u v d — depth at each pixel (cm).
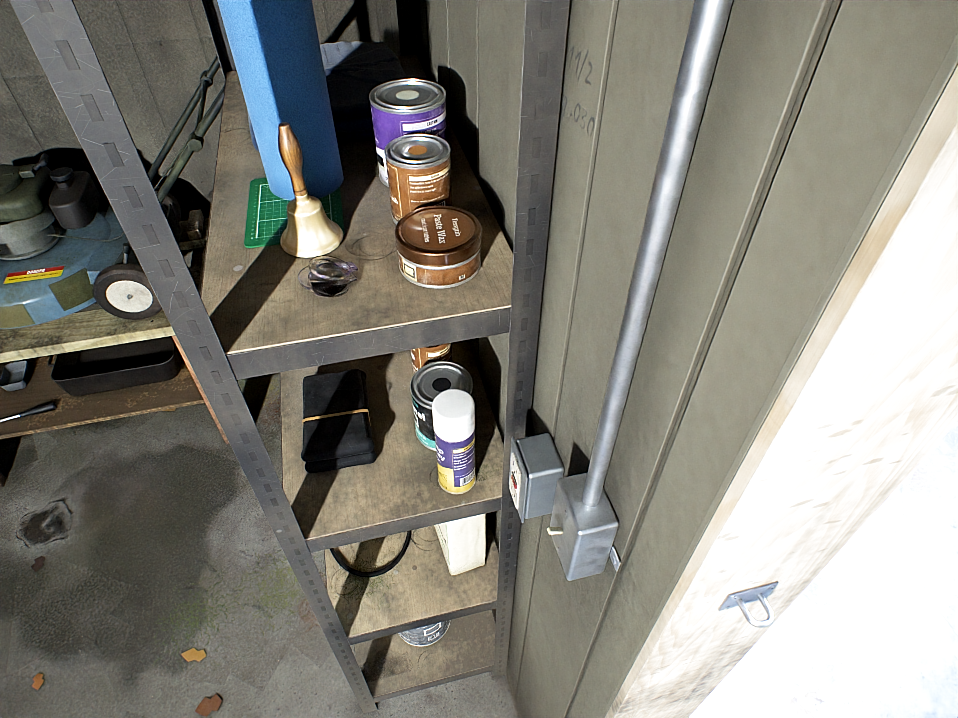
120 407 209.7
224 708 163.7
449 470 97.2
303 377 120.8
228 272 76.1
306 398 110.5
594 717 83.1
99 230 189.9
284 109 77.6
